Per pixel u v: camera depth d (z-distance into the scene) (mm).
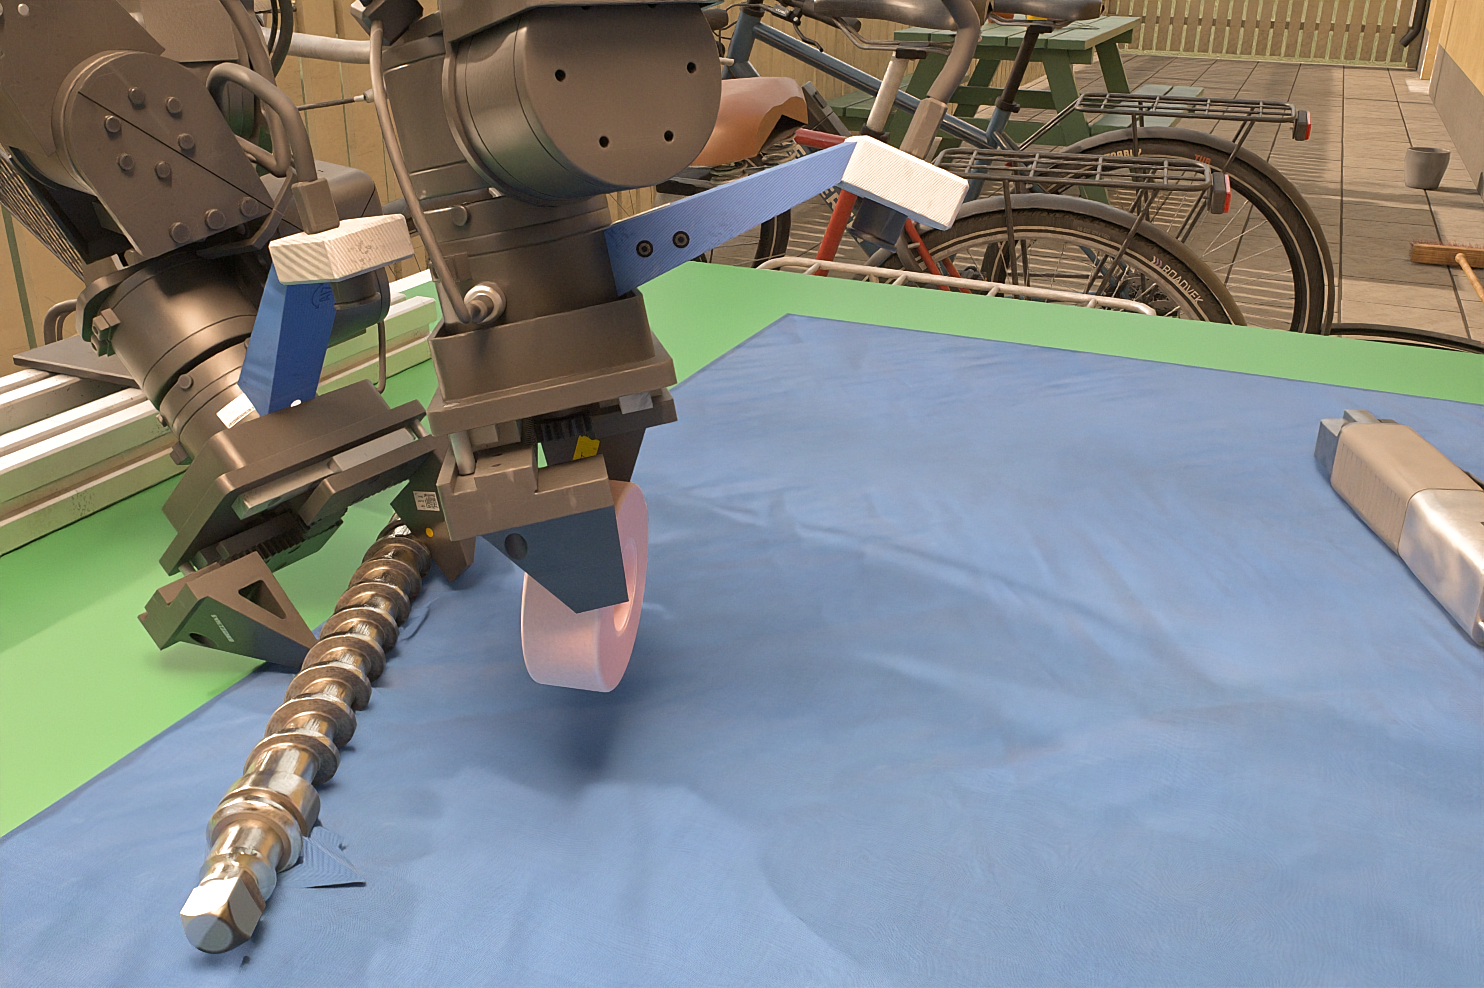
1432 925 401
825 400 835
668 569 615
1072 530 661
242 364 535
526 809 448
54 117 481
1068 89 4983
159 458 696
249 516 537
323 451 528
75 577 601
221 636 511
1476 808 455
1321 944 393
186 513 531
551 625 404
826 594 594
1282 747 488
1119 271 4592
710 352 928
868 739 489
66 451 641
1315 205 5742
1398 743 491
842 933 395
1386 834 442
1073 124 5022
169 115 498
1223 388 868
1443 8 10542
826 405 827
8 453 639
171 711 501
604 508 366
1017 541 648
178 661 535
